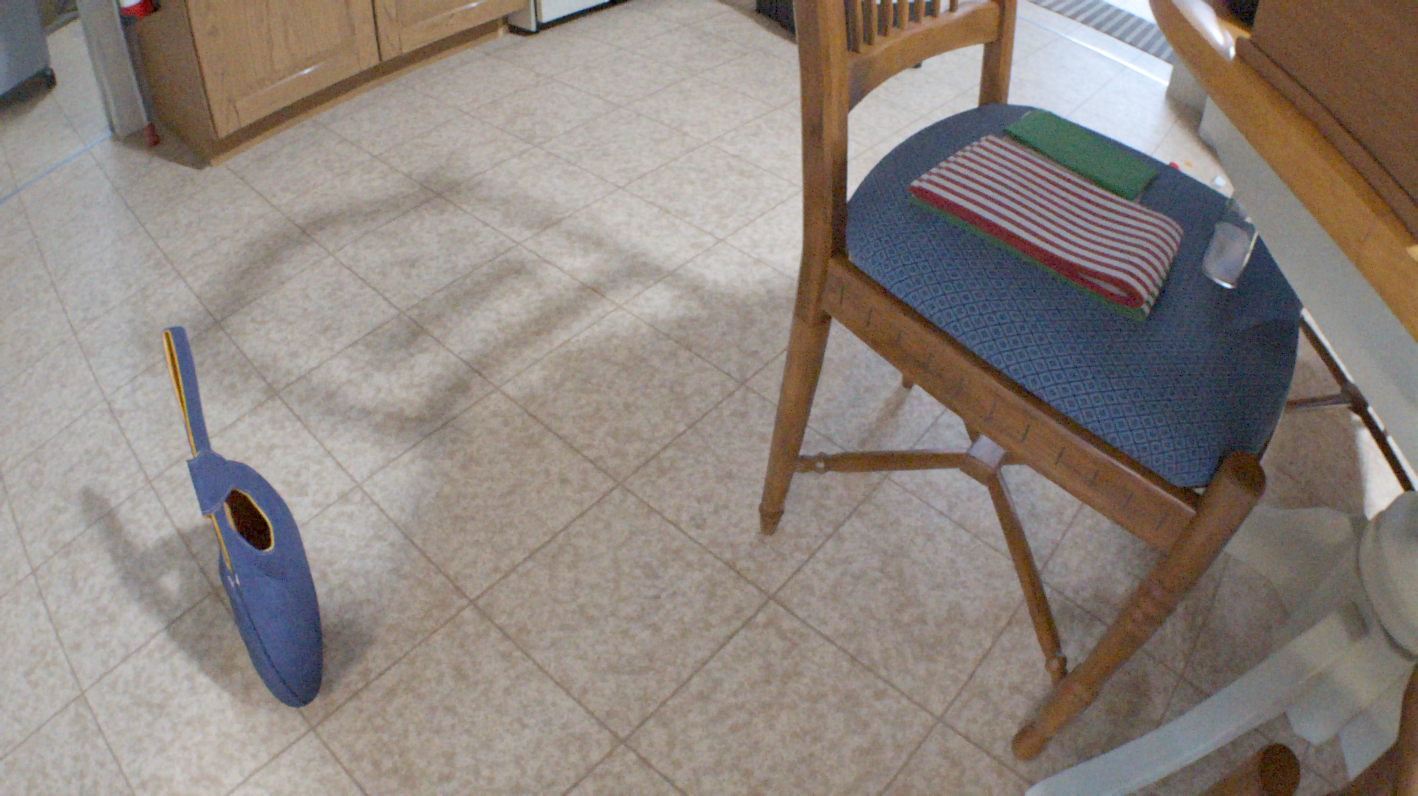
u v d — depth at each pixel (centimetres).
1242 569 99.4
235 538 76.0
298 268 142.3
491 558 102.2
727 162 166.5
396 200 156.9
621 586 99.9
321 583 98.4
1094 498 58.9
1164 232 62.2
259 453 112.6
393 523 105.2
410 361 125.8
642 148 169.9
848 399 121.6
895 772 83.4
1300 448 115.6
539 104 184.5
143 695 85.0
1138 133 192.6
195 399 73.2
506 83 193.0
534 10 206.0
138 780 77.1
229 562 72.6
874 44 69.8
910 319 65.8
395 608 96.7
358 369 124.5
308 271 141.7
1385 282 22.8
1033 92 202.9
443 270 141.2
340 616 95.4
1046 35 239.1
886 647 94.2
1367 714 62.9
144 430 114.9
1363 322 30.6
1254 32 30.5
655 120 178.8
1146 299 59.1
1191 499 53.1
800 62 60.2
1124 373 55.5
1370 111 23.1
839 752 85.3
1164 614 58.5
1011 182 68.6
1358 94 23.7
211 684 87.3
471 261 142.9
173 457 111.4
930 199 67.5
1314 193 26.5
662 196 157.2
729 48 209.1
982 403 63.4
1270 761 34.0
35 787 73.2
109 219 158.2
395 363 125.4
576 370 124.8
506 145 171.0
